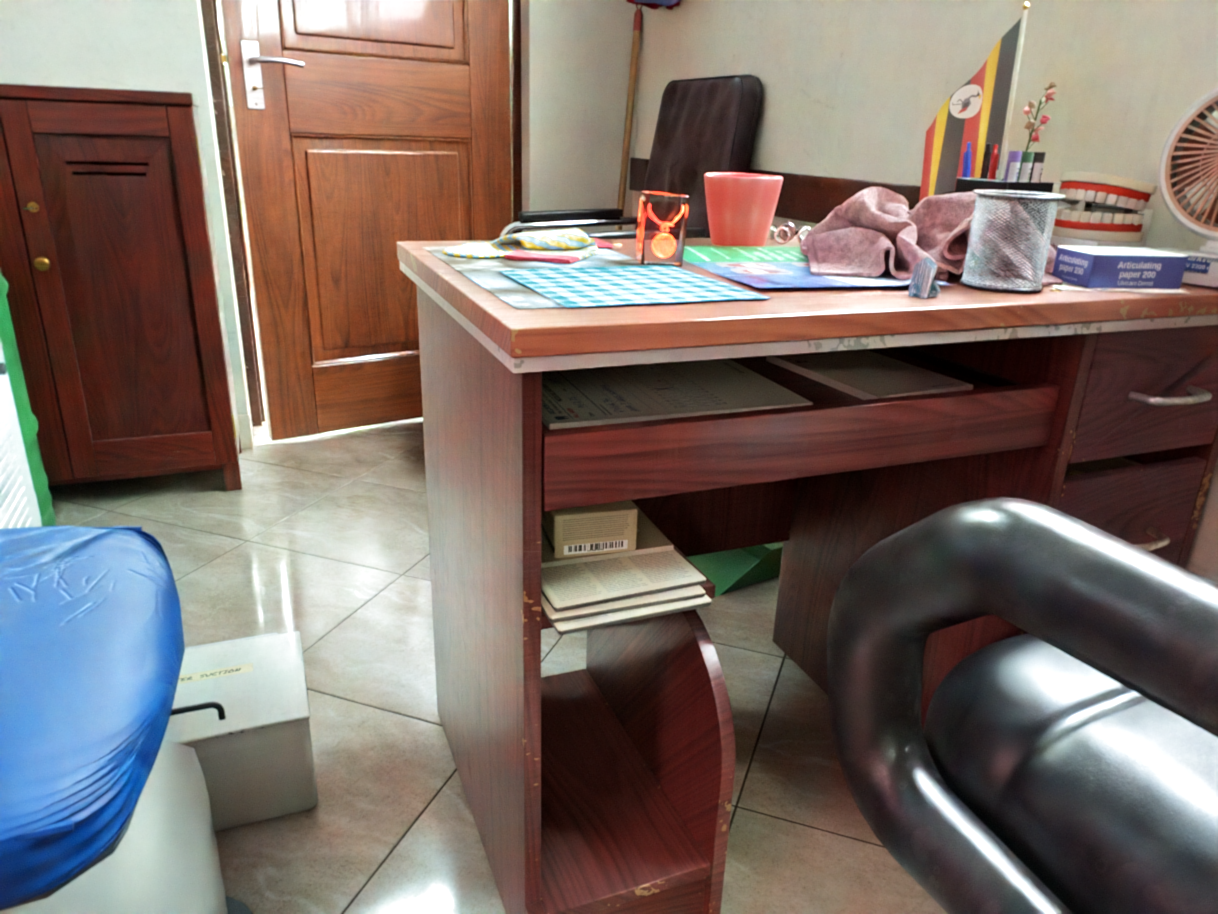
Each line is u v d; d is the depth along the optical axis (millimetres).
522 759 884
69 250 1894
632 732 1205
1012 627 1093
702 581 884
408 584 1802
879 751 598
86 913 690
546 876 984
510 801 959
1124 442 1038
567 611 829
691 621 997
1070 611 423
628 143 2682
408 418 2779
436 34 2464
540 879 943
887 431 909
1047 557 440
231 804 1150
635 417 874
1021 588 447
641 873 993
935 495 1195
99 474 2066
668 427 805
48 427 1991
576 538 896
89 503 2119
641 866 1003
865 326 807
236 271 2520
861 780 604
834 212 1087
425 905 1061
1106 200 1123
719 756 958
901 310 817
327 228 2455
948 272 987
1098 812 529
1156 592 395
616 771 1150
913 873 566
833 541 1429
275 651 1282
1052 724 590
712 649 978
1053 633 436
